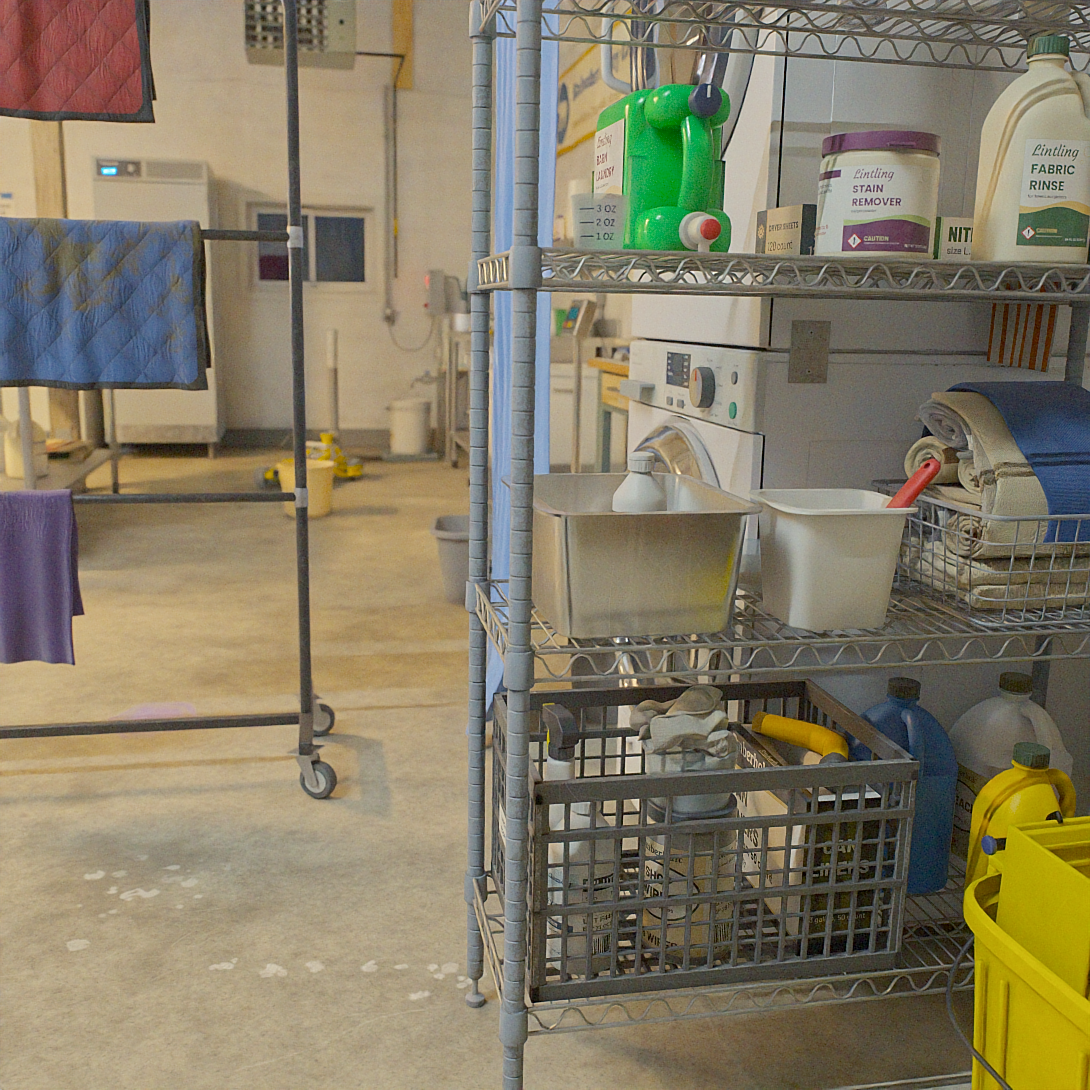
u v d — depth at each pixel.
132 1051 1.568
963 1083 1.535
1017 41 1.539
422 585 4.286
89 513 5.640
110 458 5.856
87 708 2.904
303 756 2.354
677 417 2.011
